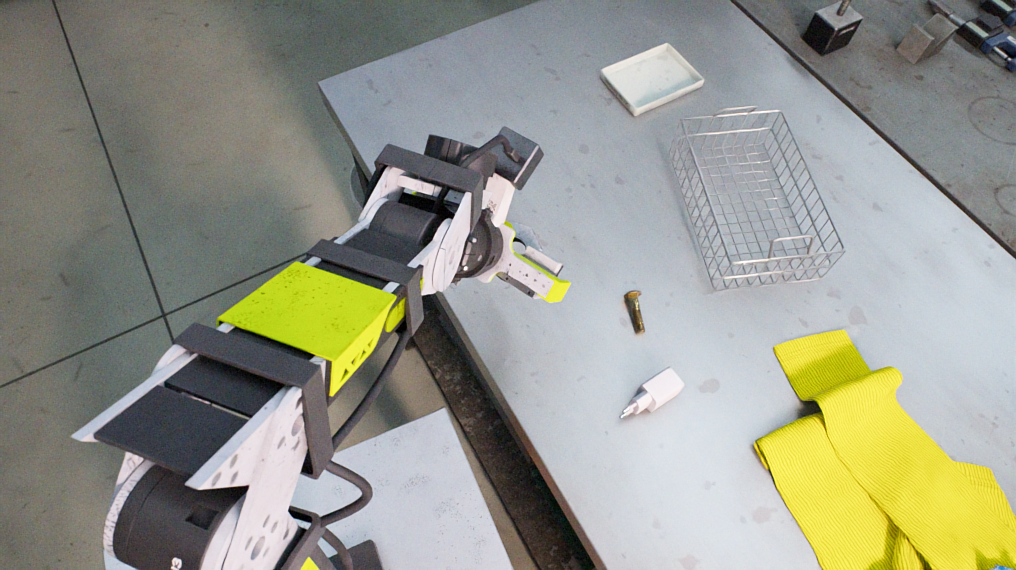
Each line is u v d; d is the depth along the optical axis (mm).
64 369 1731
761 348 805
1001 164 956
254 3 2458
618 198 914
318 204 2007
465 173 501
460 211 482
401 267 423
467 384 1581
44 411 1674
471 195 492
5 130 2134
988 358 803
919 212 911
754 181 933
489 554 686
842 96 1022
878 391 738
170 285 1861
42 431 1649
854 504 711
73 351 1757
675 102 1006
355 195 1712
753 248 877
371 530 696
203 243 1932
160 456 264
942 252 879
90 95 2215
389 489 717
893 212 910
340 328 357
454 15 2442
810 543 693
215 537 293
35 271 1876
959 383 786
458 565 680
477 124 978
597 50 1060
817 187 841
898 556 674
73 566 1497
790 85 1028
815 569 682
